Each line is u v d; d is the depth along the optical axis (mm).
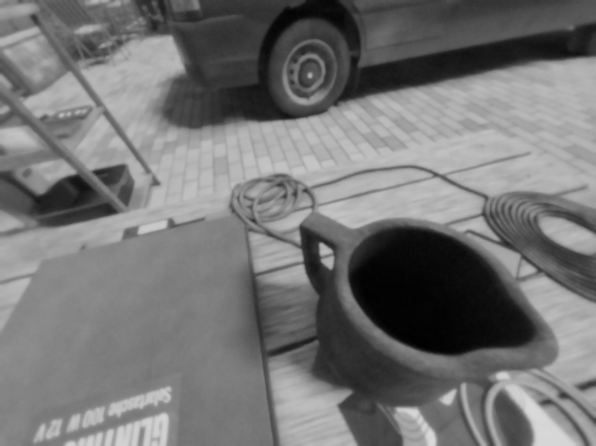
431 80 2081
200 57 1389
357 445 212
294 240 361
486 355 104
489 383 232
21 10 728
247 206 429
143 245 371
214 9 1234
